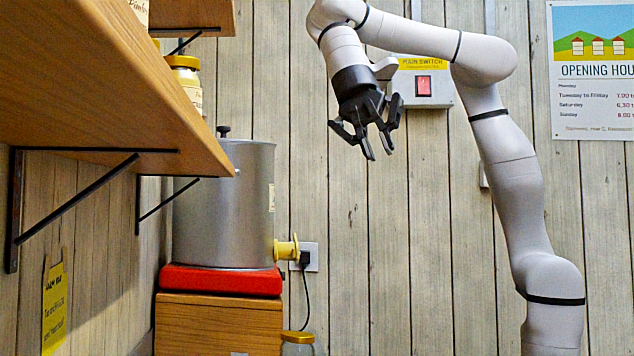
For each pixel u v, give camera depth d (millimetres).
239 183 1664
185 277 1643
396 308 1954
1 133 548
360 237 1999
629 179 1861
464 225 1939
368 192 2011
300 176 2057
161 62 313
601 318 1834
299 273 2024
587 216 1872
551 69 1935
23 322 733
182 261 1702
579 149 1899
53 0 164
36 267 775
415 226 1968
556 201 1893
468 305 1912
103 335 1126
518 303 1885
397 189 1992
